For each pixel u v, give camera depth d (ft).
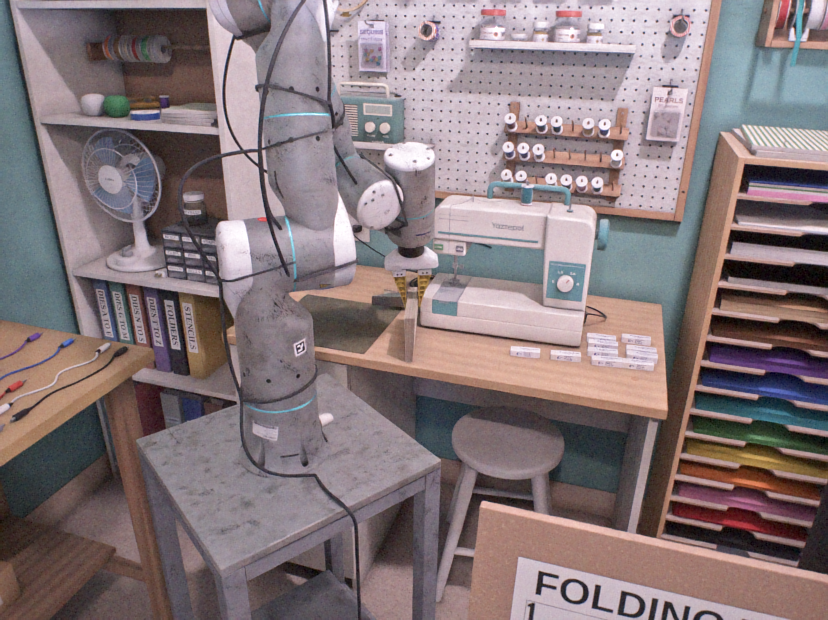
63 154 5.801
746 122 4.917
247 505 3.302
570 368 4.540
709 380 4.651
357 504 3.351
